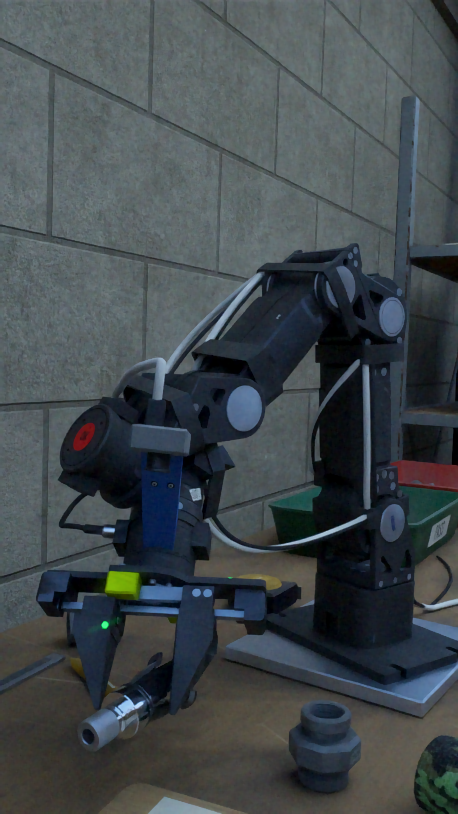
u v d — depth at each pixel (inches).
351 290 26.68
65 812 19.68
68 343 39.57
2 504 36.30
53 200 37.99
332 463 29.80
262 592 21.75
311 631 30.67
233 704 26.10
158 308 46.25
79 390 40.53
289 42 59.01
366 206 75.48
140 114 43.58
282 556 45.78
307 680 27.85
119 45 41.62
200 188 49.44
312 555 45.72
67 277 39.20
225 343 25.94
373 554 28.77
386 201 80.45
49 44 37.11
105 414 22.05
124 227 42.96
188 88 47.57
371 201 76.60
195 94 48.28
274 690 27.30
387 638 29.49
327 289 25.93
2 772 21.45
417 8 85.41
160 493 20.78
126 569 21.61
